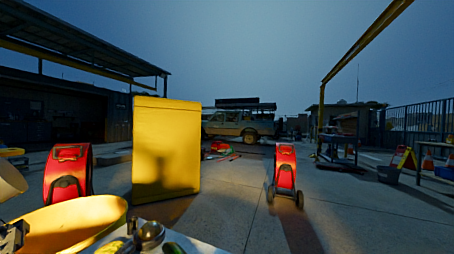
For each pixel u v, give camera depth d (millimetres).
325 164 3431
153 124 1723
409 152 3223
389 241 1246
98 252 379
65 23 3326
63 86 5043
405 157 3280
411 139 5846
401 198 2046
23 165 2604
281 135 13852
